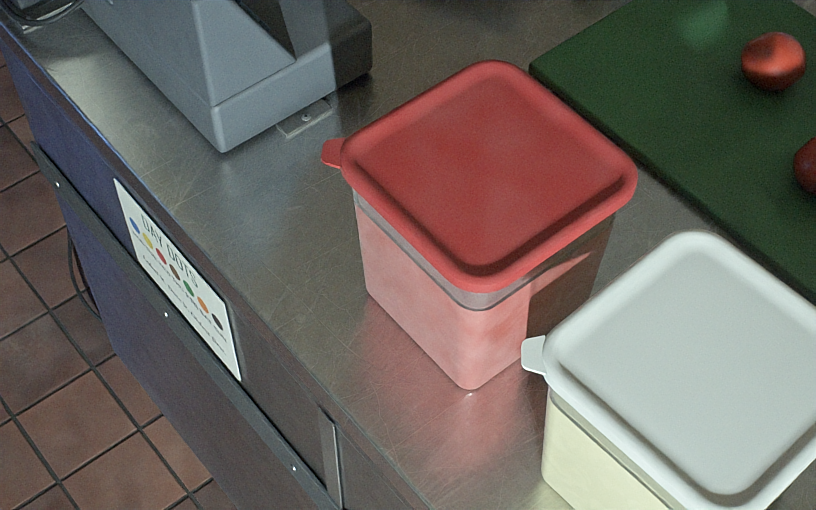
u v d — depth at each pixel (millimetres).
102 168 1306
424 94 995
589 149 962
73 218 1612
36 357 2126
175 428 1863
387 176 944
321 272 1120
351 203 1171
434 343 1028
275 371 1163
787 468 790
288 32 1208
